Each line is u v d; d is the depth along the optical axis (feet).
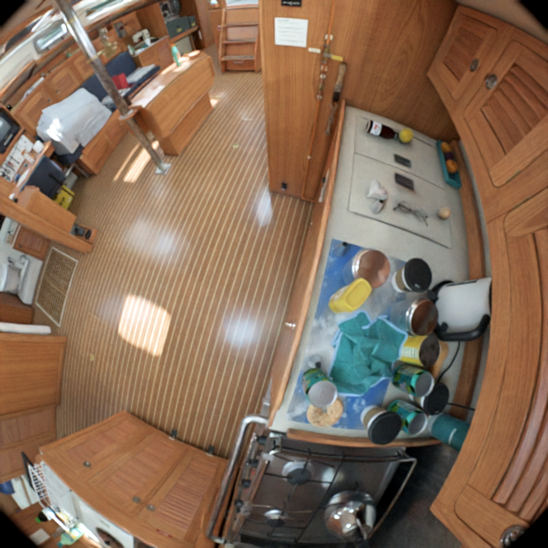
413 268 1.396
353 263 1.464
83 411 3.740
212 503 1.961
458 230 1.844
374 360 1.451
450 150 2.034
